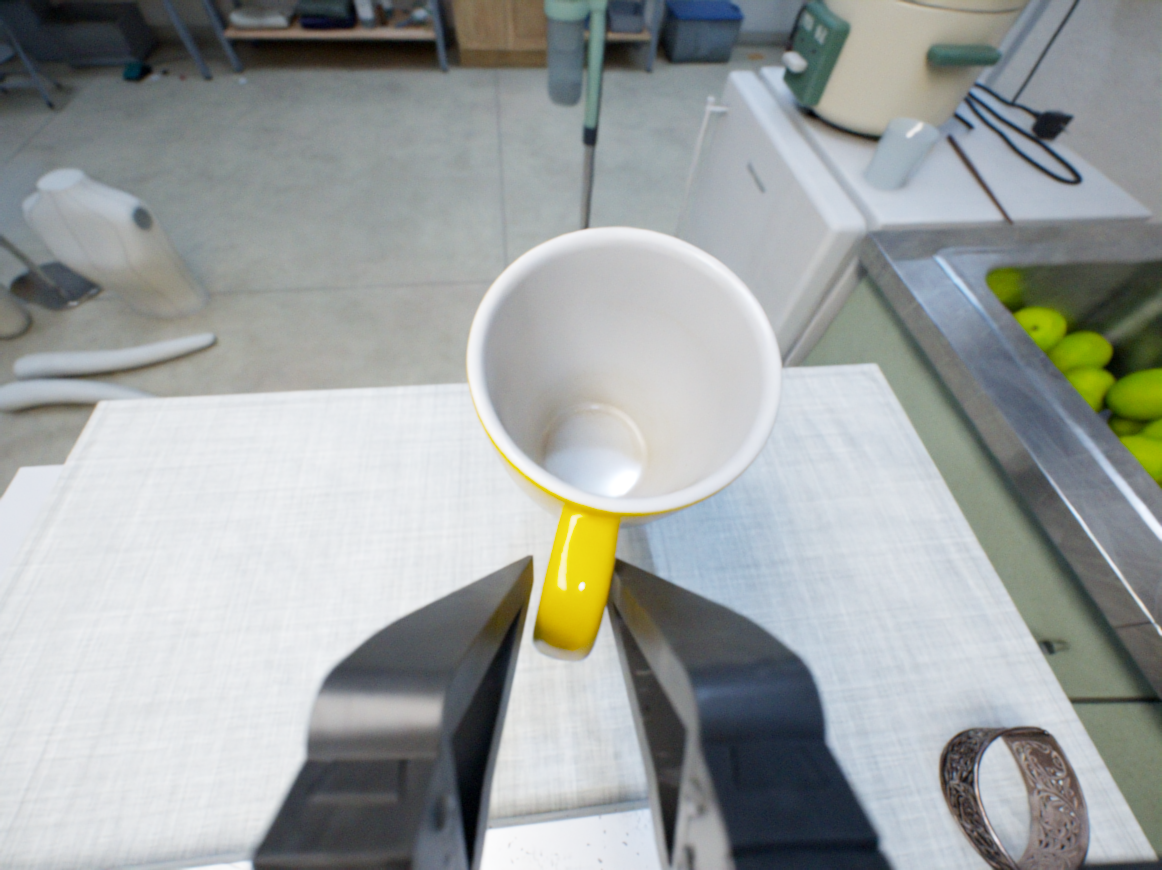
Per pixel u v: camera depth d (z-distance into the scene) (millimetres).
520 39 2650
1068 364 654
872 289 623
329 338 1566
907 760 226
